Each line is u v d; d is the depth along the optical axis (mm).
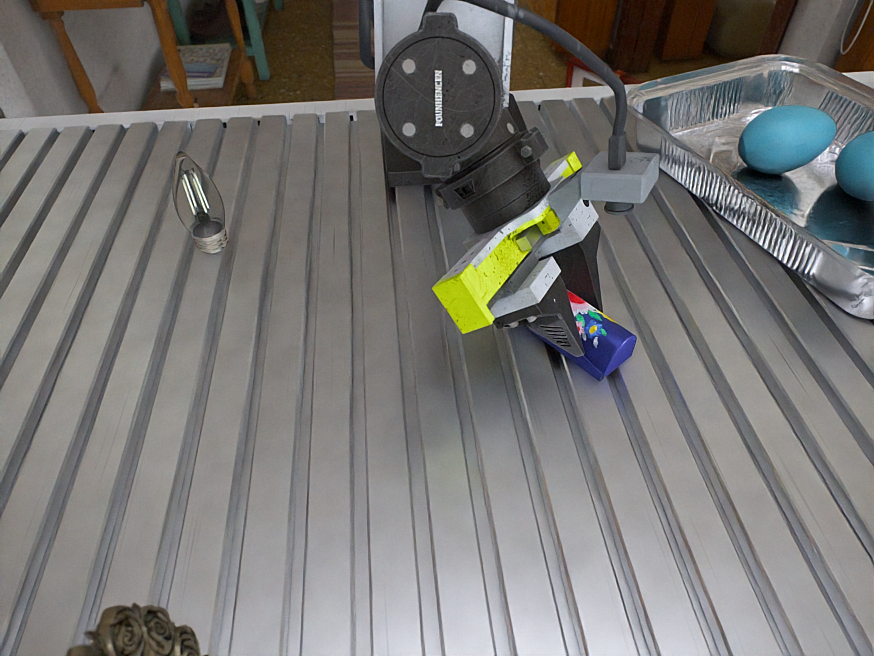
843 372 410
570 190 352
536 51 2736
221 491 352
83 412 392
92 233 518
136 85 2001
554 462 364
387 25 317
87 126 644
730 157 595
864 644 297
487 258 347
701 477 356
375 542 331
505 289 355
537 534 333
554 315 381
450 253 498
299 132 633
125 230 521
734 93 634
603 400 395
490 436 377
